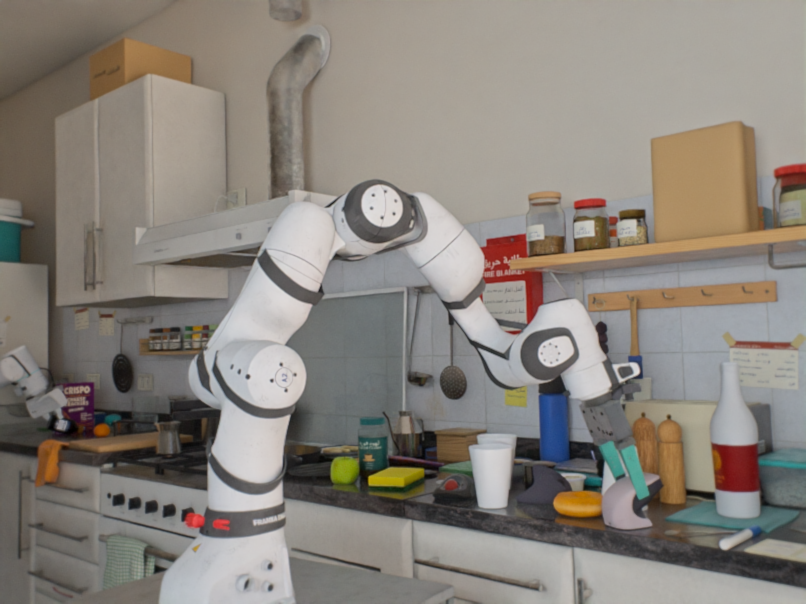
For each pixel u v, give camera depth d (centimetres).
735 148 165.6
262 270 121.8
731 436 145.9
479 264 136.0
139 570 234.1
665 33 199.9
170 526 237.4
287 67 274.3
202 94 319.3
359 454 200.6
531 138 226.0
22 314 411.0
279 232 124.2
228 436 114.5
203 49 340.2
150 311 363.2
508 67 232.1
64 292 344.2
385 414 229.2
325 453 239.1
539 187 223.8
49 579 281.4
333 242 129.0
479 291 140.8
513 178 229.9
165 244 265.6
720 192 167.5
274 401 111.1
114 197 316.5
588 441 209.8
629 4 206.7
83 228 333.7
